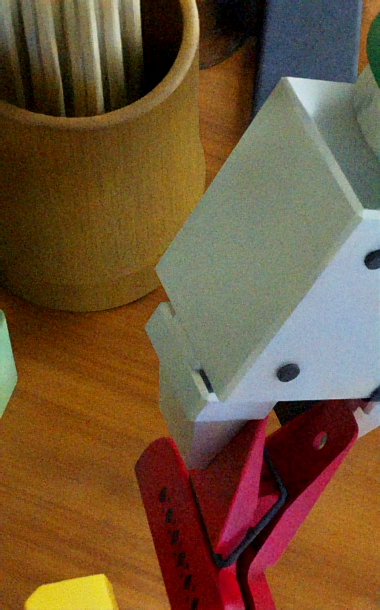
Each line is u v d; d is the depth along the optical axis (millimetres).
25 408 701
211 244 467
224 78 781
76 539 673
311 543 672
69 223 665
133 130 626
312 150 434
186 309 476
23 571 667
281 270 444
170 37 678
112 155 633
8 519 678
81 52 617
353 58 781
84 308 718
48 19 608
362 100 445
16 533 675
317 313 448
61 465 689
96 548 671
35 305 724
